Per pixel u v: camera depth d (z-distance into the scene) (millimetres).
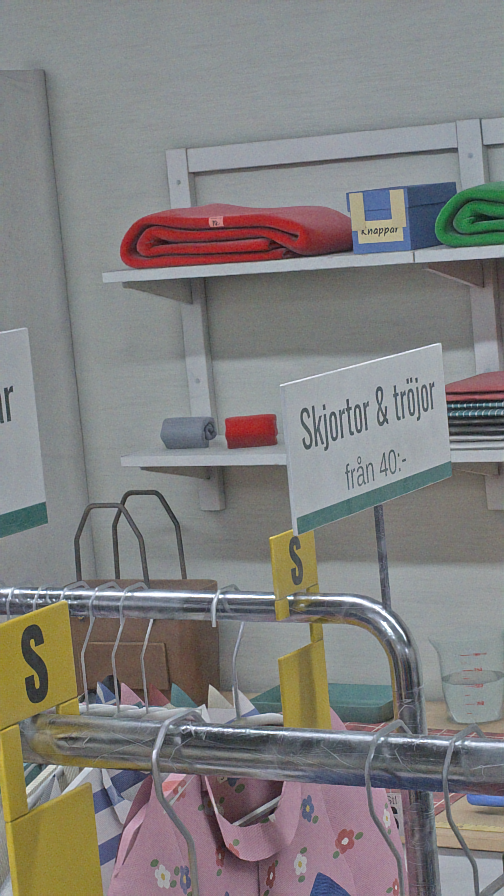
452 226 3525
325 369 3934
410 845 1730
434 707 3862
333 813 1919
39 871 1089
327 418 1641
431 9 3725
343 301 3895
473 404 3523
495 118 3678
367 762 976
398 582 3926
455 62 3718
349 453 1670
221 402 4054
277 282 3956
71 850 1113
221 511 4090
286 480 4010
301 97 3874
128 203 4089
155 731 1049
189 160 3986
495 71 3684
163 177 4042
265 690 4102
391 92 3786
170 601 1810
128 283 3849
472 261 3693
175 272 3751
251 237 3687
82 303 4175
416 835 1726
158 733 1037
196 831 1734
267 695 3945
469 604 3862
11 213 4041
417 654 1715
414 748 979
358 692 3934
